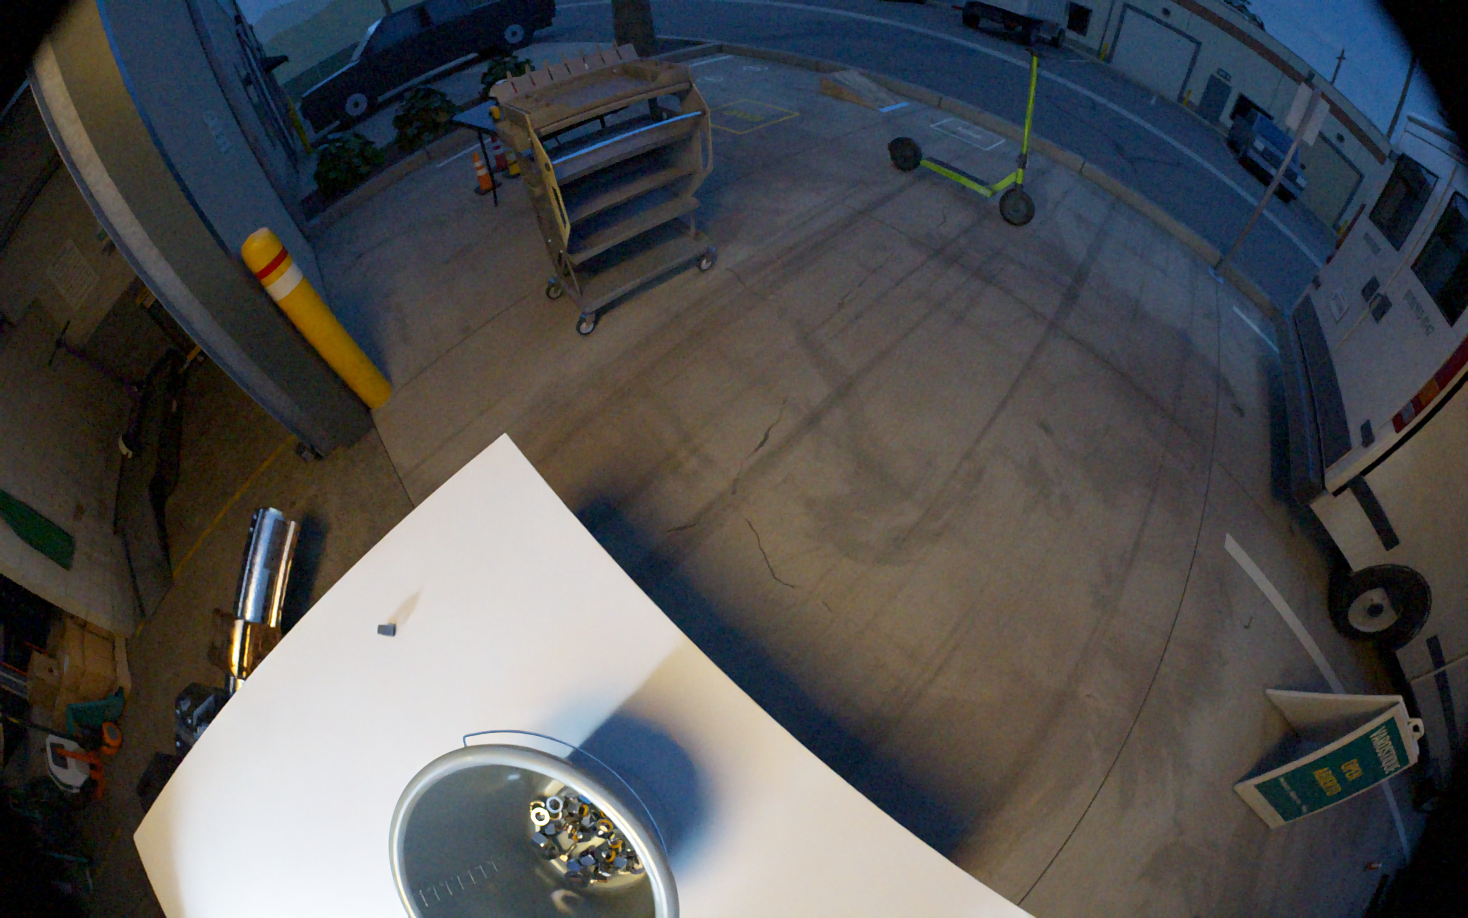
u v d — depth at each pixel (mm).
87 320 1245
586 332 2028
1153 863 763
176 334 2208
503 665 612
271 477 1734
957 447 1682
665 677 605
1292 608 1114
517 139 1265
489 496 757
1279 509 1390
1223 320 2142
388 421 1861
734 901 437
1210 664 1114
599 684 601
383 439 1810
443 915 255
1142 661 1189
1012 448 1670
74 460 1062
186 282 807
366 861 419
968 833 1000
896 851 460
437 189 3121
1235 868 576
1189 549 1376
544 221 1755
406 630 634
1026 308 2085
